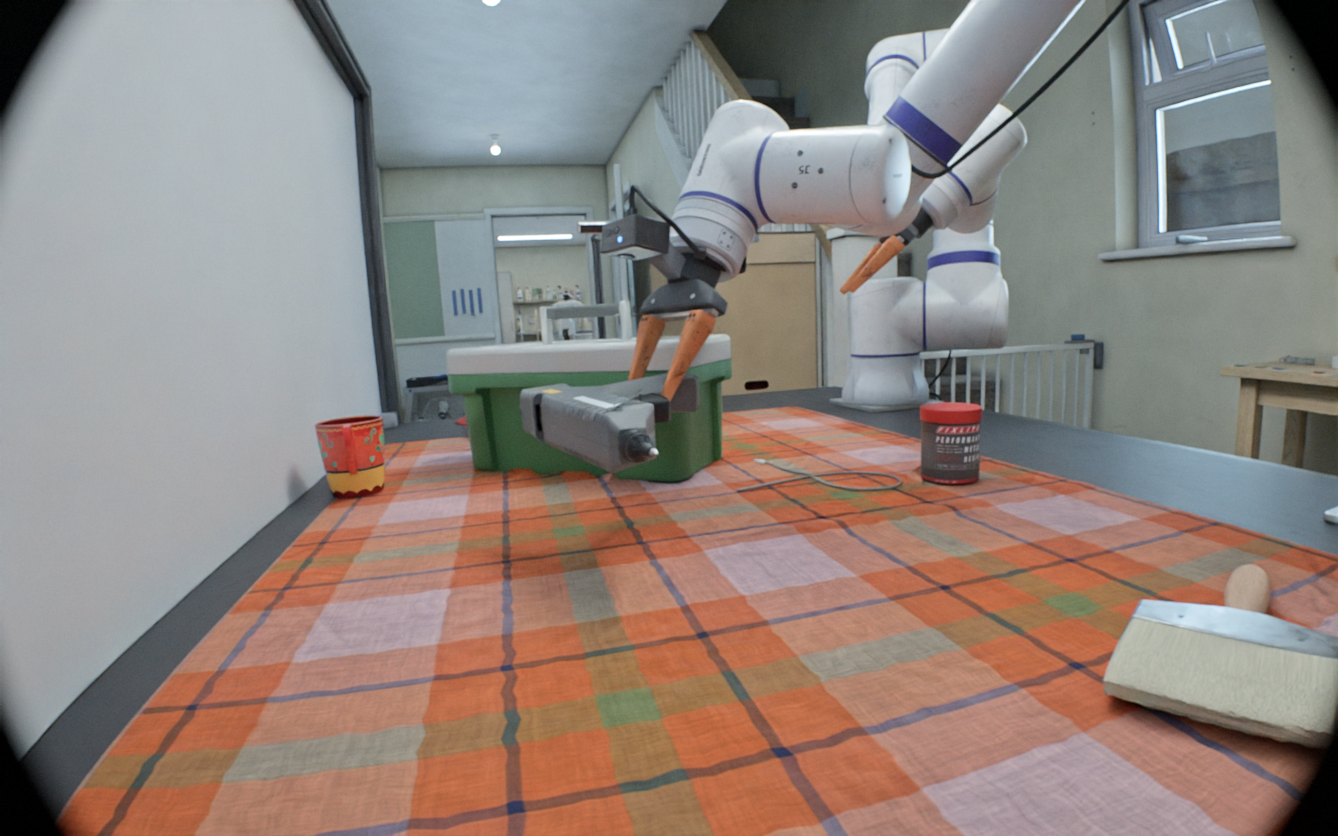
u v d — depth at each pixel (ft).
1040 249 8.199
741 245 2.326
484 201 18.819
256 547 2.258
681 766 1.036
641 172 14.973
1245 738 0.923
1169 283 6.440
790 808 0.924
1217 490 2.265
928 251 10.521
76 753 1.021
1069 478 2.597
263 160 2.783
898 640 1.401
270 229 2.857
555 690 1.281
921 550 1.922
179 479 1.856
